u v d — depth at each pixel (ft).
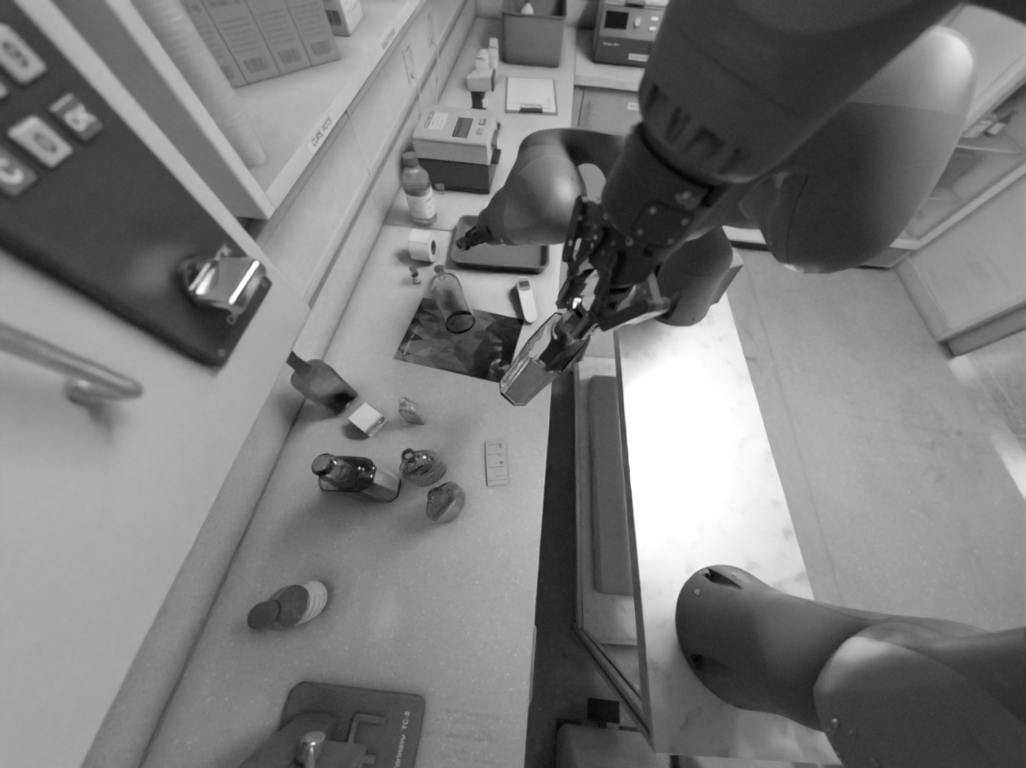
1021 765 0.737
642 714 2.025
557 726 3.769
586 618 3.942
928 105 0.943
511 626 1.864
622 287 0.945
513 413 2.450
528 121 4.320
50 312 0.500
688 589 2.153
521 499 2.177
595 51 5.044
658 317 3.195
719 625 1.841
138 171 0.558
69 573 0.556
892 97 0.964
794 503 5.147
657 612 2.138
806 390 6.085
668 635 2.085
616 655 4.189
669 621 2.118
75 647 0.575
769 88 0.451
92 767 1.366
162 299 0.615
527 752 3.753
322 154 2.215
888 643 1.061
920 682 0.907
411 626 1.844
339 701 1.651
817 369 6.307
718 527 2.389
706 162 0.560
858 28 0.389
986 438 5.803
